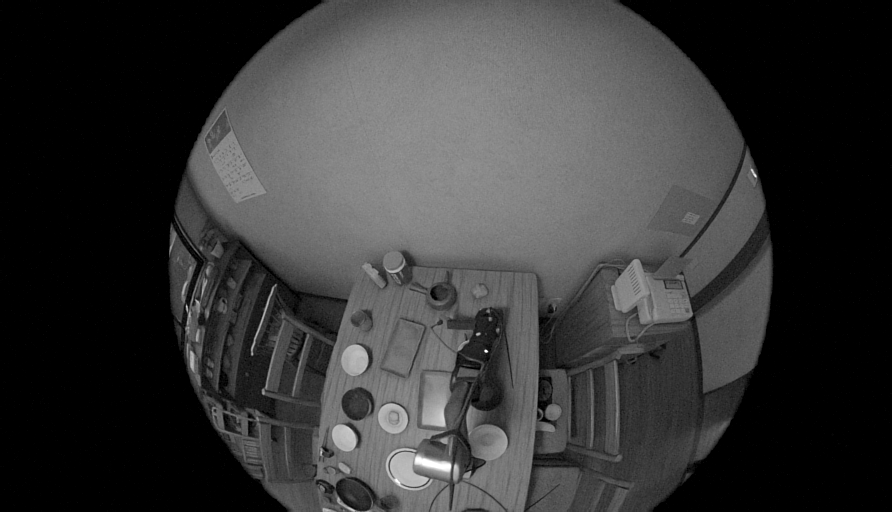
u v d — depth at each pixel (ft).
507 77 1.241
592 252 2.803
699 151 1.184
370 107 1.477
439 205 2.429
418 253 3.253
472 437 1.941
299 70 1.003
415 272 3.172
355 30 0.831
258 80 0.861
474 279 3.063
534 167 1.897
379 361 2.514
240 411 2.369
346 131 1.660
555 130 1.553
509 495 1.579
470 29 0.930
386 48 1.035
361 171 2.071
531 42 0.967
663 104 1.019
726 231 3.050
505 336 2.608
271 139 1.575
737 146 0.742
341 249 3.363
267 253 3.802
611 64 0.937
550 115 1.450
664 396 3.559
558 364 4.286
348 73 1.172
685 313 2.083
